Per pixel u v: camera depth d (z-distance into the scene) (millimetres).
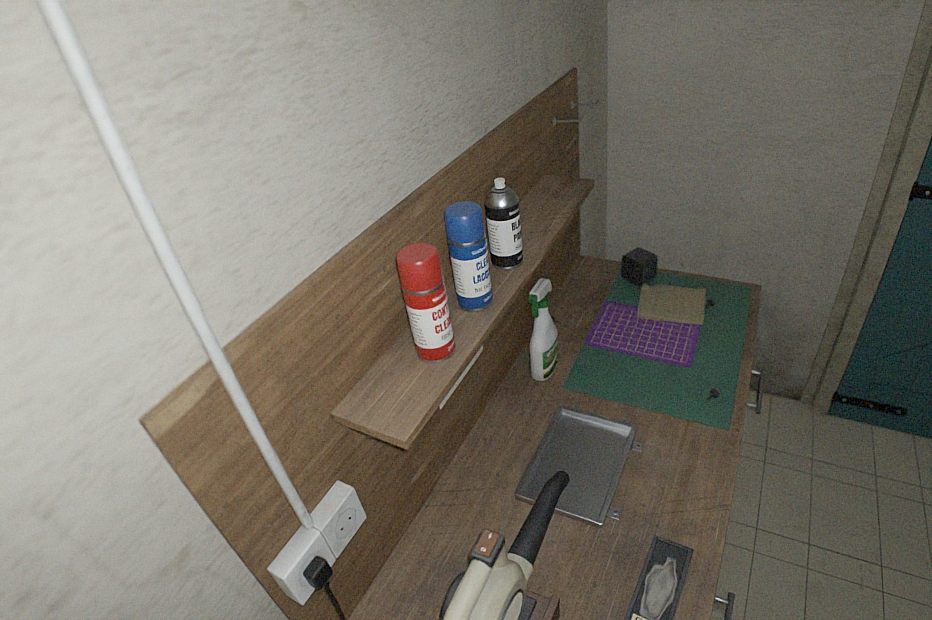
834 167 1674
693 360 1393
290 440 746
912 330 1784
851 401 2051
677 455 1166
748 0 1531
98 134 459
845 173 1667
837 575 1628
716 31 1626
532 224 1212
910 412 1948
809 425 2133
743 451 2089
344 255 778
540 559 1019
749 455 2069
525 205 1296
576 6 1480
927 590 1532
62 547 491
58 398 469
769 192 1832
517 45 1189
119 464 536
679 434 1212
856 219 1728
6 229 407
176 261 517
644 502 1085
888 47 1415
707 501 1062
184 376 593
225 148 585
